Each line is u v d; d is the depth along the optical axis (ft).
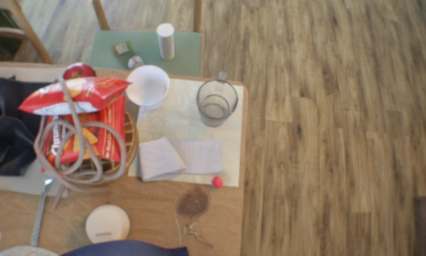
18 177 1.579
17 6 1.962
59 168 1.372
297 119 4.378
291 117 4.381
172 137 1.763
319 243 3.759
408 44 5.208
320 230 3.824
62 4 4.799
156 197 1.636
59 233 1.507
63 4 4.800
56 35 4.555
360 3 5.444
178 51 2.958
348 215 3.924
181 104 1.842
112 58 2.865
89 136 1.397
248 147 4.159
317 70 4.726
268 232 3.767
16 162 1.567
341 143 4.305
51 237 1.493
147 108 1.681
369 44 5.065
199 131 1.791
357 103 4.580
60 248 1.478
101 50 2.900
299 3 5.233
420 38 5.324
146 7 4.885
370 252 3.750
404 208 4.017
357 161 4.225
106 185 1.632
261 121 4.315
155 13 4.851
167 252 1.460
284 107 4.429
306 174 4.090
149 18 4.804
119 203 1.604
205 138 1.779
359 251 3.748
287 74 4.641
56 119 1.439
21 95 1.757
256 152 4.143
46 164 1.316
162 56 2.863
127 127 1.646
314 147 4.244
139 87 1.782
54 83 1.426
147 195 1.635
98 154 1.403
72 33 4.589
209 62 4.590
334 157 4.216
